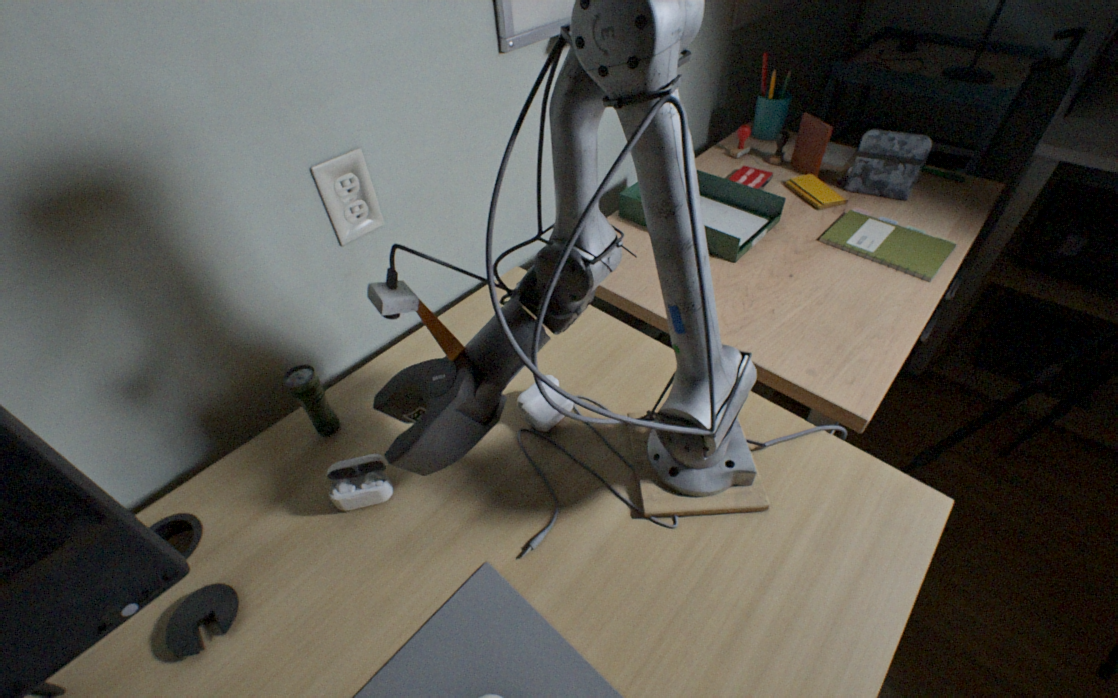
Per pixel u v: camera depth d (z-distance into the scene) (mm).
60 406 542
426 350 766
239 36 517
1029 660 1072
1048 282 1326
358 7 588
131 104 479
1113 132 1133
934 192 1024
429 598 512
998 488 1349
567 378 714
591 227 479
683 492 566
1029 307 1714
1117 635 1098
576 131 415
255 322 661
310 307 710
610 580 517
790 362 716
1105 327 1661
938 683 1051
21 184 448
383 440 653
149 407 609
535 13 763
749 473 556
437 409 523
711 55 1199
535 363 396
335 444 652
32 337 500
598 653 471
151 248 541
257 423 728
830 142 1206
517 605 501
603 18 323
